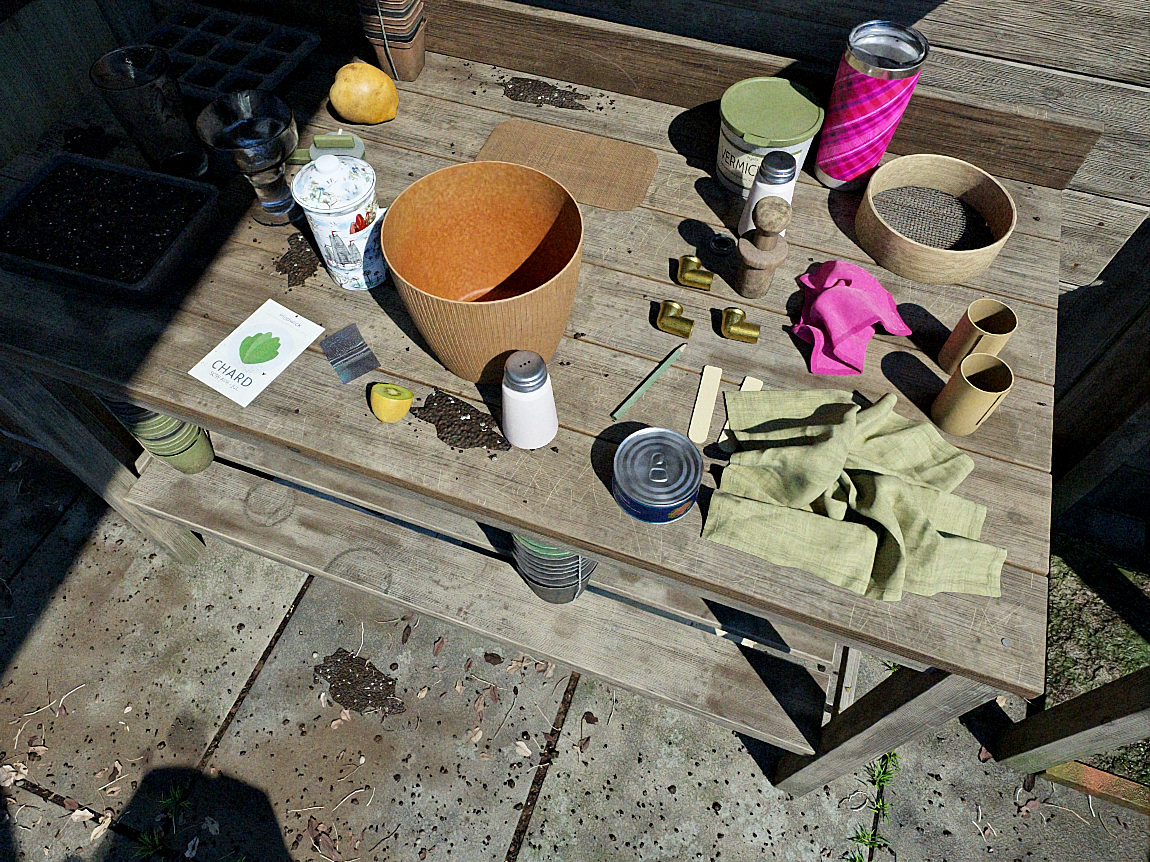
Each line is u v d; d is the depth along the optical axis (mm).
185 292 889
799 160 935
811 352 844
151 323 865
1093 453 1364
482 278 874
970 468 750
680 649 1170
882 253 900
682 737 1386
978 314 803
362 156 993
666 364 825
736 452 775
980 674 660
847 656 1187
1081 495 1465
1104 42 860
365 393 814
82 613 1509
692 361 837
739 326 835
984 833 1303
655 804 1328
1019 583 701
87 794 1336
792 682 1143
